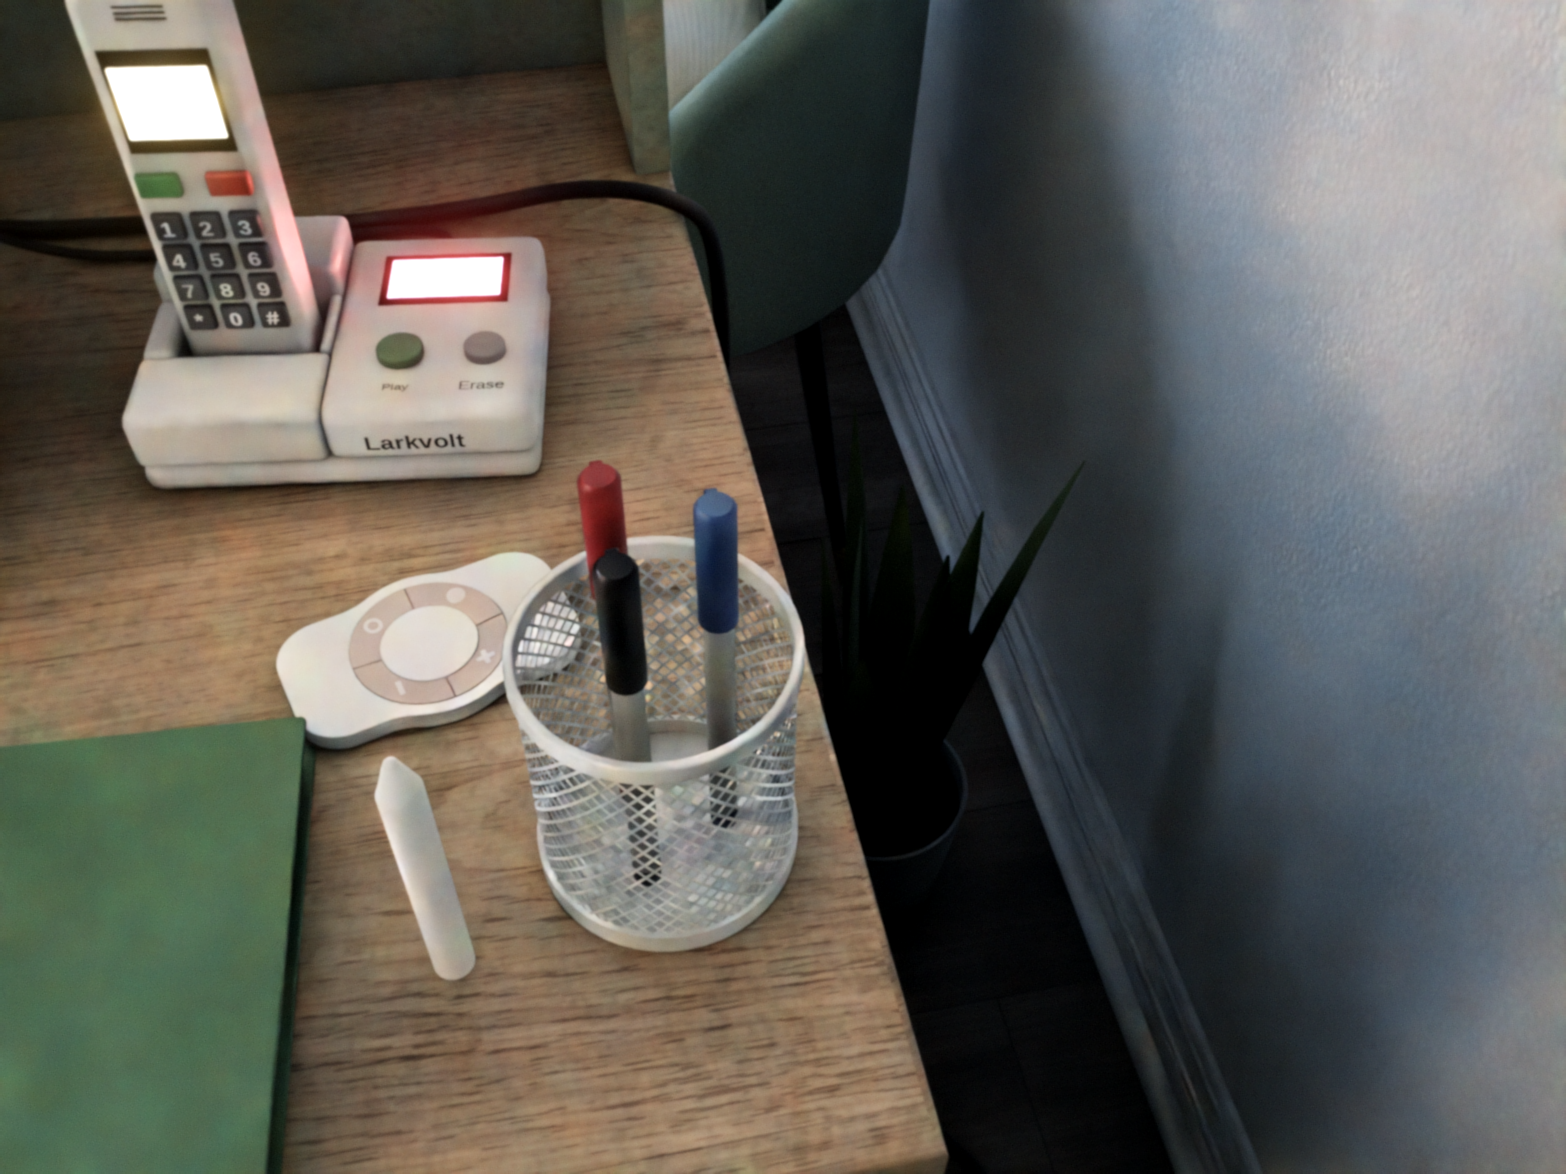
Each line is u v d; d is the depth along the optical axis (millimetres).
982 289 1411
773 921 457
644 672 381
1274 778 959
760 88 1067
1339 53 766
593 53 789
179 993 422
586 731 482
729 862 467
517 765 494
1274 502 905
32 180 714
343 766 493
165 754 475
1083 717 1306
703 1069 426
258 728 482
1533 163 635
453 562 554
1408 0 703
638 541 428
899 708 1086
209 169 513
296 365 563
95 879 445
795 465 1677
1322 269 812
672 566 438
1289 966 978
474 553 557
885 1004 440
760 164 1115
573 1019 435
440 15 757
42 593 542
